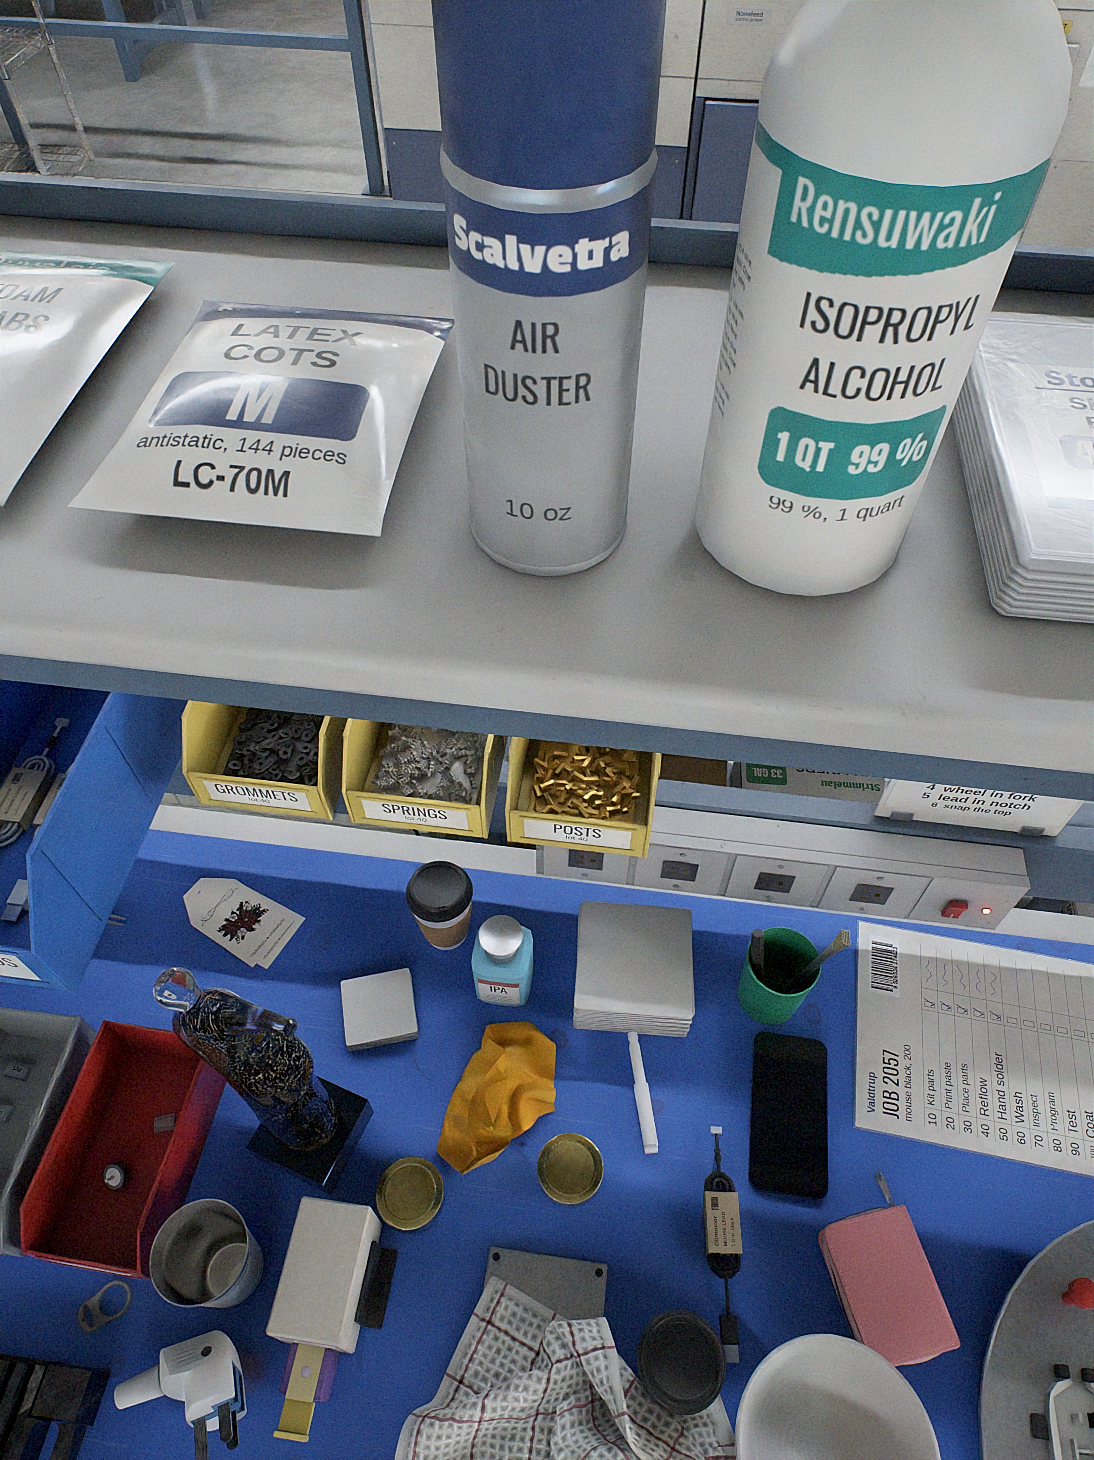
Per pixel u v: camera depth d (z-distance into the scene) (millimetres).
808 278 284
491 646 365
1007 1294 809
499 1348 798
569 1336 776
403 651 363
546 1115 920
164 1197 830
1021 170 258
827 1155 892
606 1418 764
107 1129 907
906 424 315
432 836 1919
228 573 388
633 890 1065
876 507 343
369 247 547
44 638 376
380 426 407
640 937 972
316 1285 769
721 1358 712
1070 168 2769
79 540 399
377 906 1052
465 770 744
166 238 552
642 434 444
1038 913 1052
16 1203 826
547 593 382
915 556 396
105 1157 892
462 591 382
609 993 936
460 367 337
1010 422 401
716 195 2847
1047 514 366
